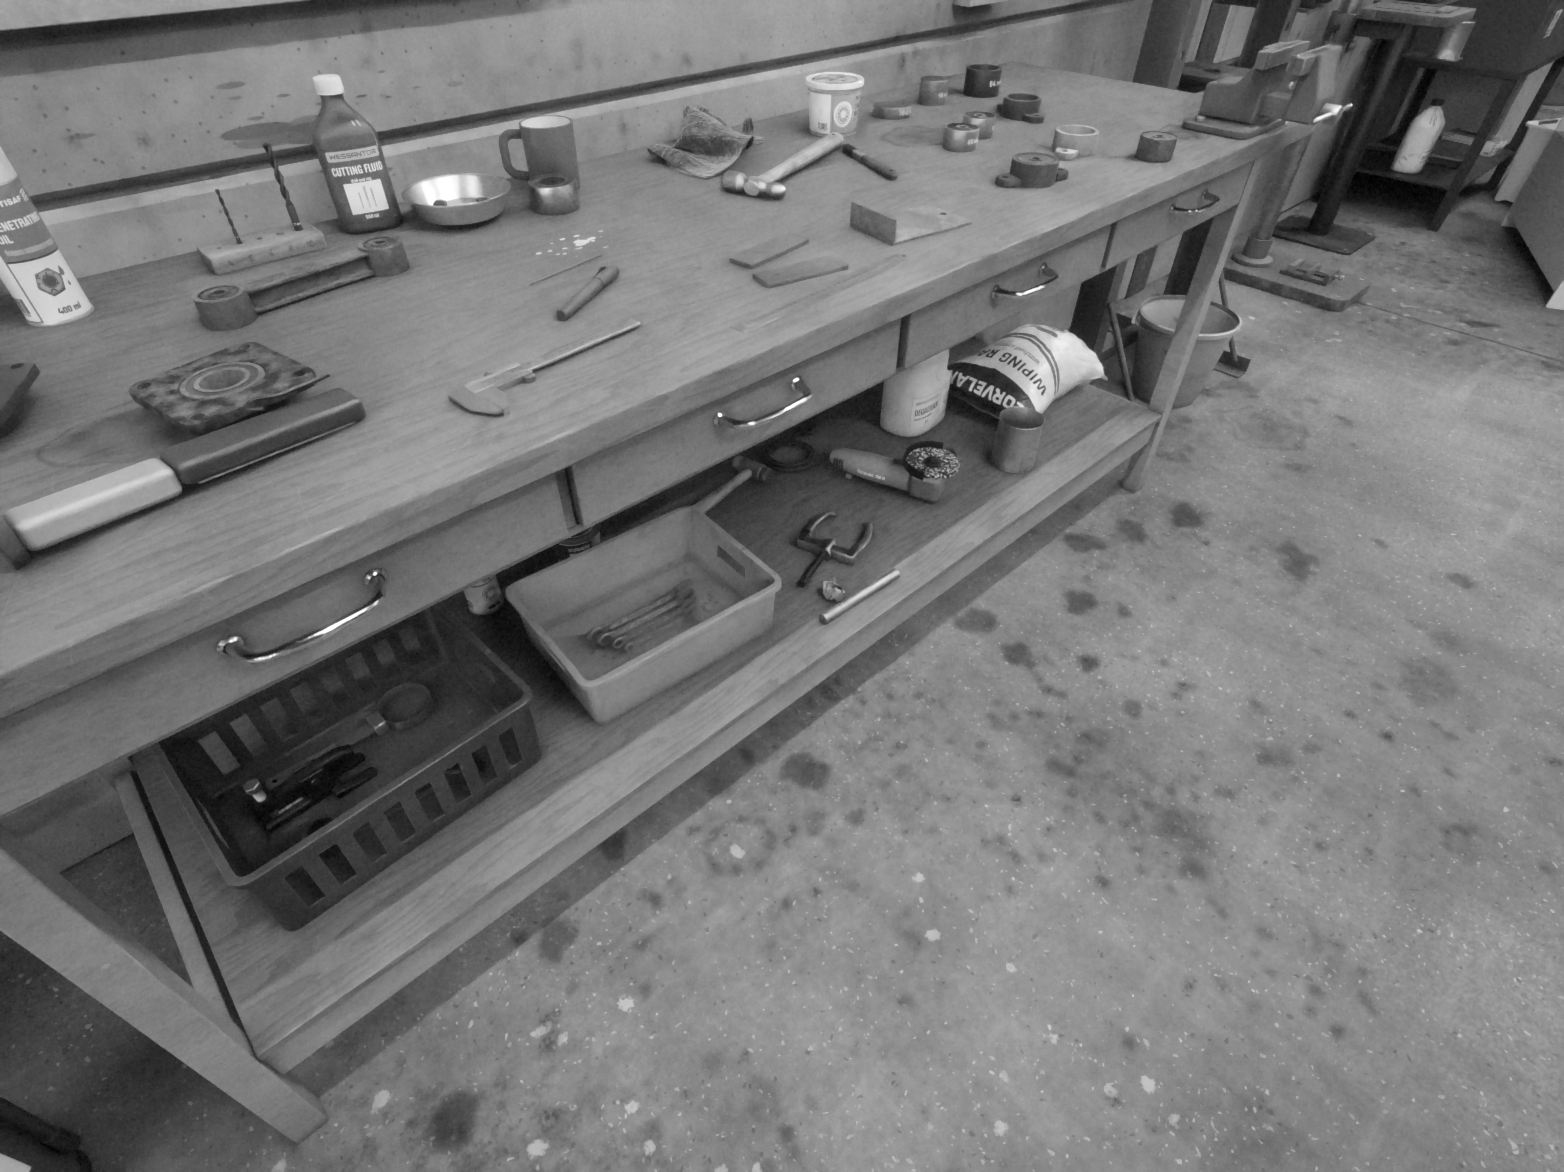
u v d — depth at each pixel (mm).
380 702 1365
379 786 1269
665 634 1510
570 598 1528
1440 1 3084
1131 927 1359
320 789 1233
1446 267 3442
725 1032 1240
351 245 1125
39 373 800
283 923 1085
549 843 1201
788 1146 1132
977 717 1683
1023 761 1603
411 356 884
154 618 600
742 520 1769
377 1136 1141
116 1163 1118
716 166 1382
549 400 814
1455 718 1680
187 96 1033
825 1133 1143
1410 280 3341
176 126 1040
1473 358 2841
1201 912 1377
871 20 1700
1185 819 1508
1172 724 1669
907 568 1652
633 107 1441
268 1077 1021
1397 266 3450
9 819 1320
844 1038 1233
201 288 1018
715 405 968
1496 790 1553
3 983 1294
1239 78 1561
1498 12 3298
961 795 1546
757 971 1306
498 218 1205
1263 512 2194
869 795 1546
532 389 831
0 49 908
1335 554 2065
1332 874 1428
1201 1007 1266
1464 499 2236
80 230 1027
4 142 945
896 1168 1113
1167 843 1472
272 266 1070
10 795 647
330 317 956
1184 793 1549
